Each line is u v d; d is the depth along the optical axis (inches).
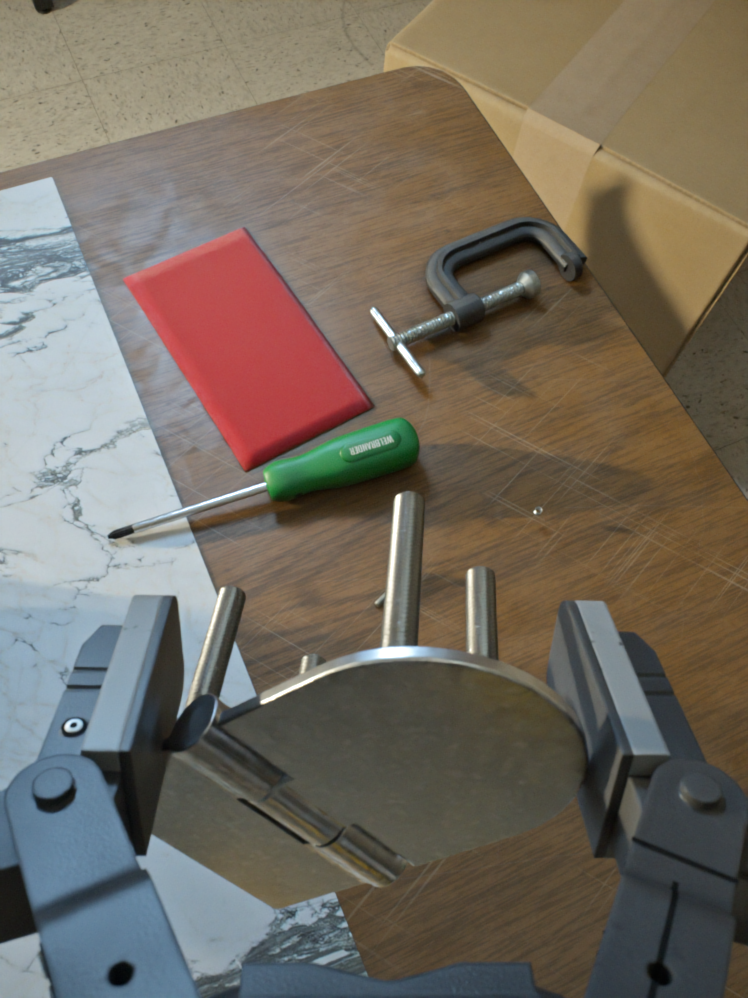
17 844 3.94
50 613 19.66
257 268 24.22
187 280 23.87
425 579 20.58
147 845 4.97
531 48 41.95
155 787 5.18
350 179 25.95
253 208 25.23
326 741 5.14
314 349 23.15
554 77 41.13
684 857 3.99
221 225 24.89
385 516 21.23
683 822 4.17
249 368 22.74
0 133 65.10
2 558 20.16
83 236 24.42
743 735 19.42
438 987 3.52
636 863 3.96
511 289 23.79
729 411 58.15
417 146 26.70
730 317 61.61
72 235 24.38
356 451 20.64
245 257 24.36
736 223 38.10
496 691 4.70
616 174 39.58
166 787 5.64
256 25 71.99
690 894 3.83
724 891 3.85
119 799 4.55
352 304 23.95
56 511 20.75
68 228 24.48
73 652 19.31
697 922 3.50
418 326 23.05
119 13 71.66
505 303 24.28
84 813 4.10
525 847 18.14
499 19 42.76
